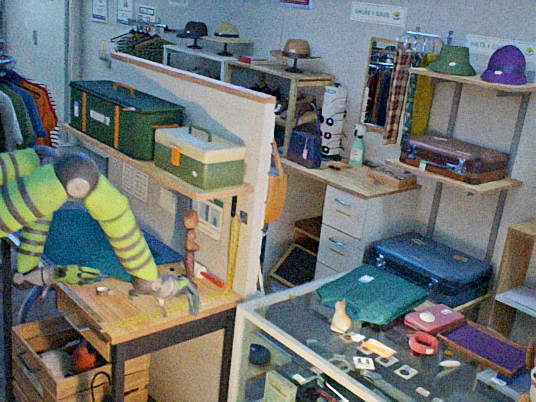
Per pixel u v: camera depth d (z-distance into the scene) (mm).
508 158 3119
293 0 4255
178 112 2198
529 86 2929
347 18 3923
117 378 1898
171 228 2454
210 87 2134
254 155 2009
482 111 3310
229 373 2225
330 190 3549
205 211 2256
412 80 3394
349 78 3975
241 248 2126
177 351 2543
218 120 2131
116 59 2612
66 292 2057
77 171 1315
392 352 1791
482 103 3304
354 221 3442
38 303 1963
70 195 1332
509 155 3124
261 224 2104
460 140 3332
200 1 5056
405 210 3627
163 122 2172
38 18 7175
